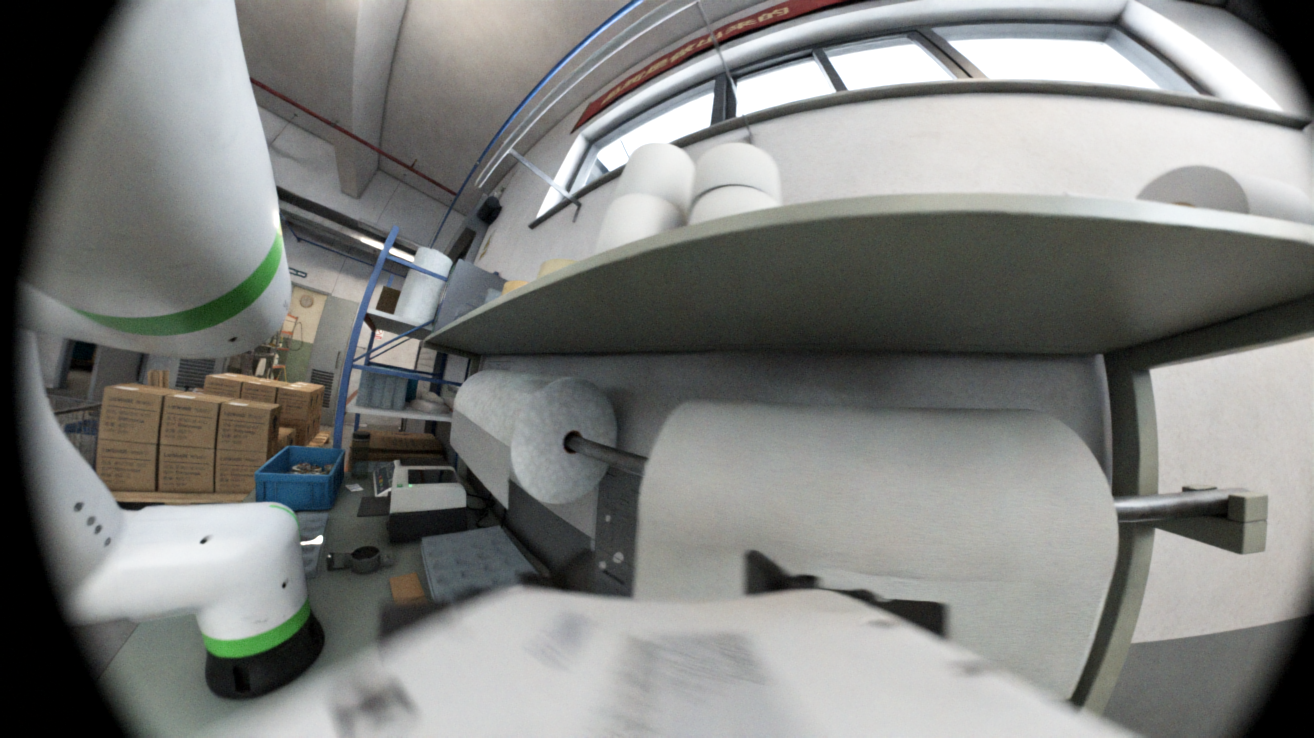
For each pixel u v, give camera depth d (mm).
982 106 235
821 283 166
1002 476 85
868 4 414
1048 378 174
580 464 392
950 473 104
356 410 589
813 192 415
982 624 58
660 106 1042
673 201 247
